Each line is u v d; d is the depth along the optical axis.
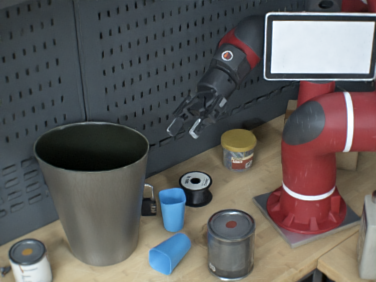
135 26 1.641
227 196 1.818
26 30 1.446
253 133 2.084
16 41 1.441
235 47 1.453
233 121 2.028
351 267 1.575
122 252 1.581
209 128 1.971
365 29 1.447
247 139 1.893
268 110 2.116
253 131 2.093
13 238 1.656
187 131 1.915
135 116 1.872
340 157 1.894
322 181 1.623
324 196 1.651
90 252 1.559
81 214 1.489
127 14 1.610
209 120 1.402
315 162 1.574
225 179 1.884
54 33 1.497
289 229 1.667
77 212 1.488
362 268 1.521
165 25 1.702
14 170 1.570
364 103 1.457
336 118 1.446
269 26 1.447
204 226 1.713
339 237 1.669
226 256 1.504
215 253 1.515
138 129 1.789
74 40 1.541
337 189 1.699
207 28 1.802
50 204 1.694
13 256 1.475
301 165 1.581
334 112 1.449
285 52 1.479
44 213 1.692
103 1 1.549
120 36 1.624
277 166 1.934
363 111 1.447
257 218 1.738
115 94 1.689
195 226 1.713
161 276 1.559
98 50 1.598
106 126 1.585
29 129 1.559
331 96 1.481
